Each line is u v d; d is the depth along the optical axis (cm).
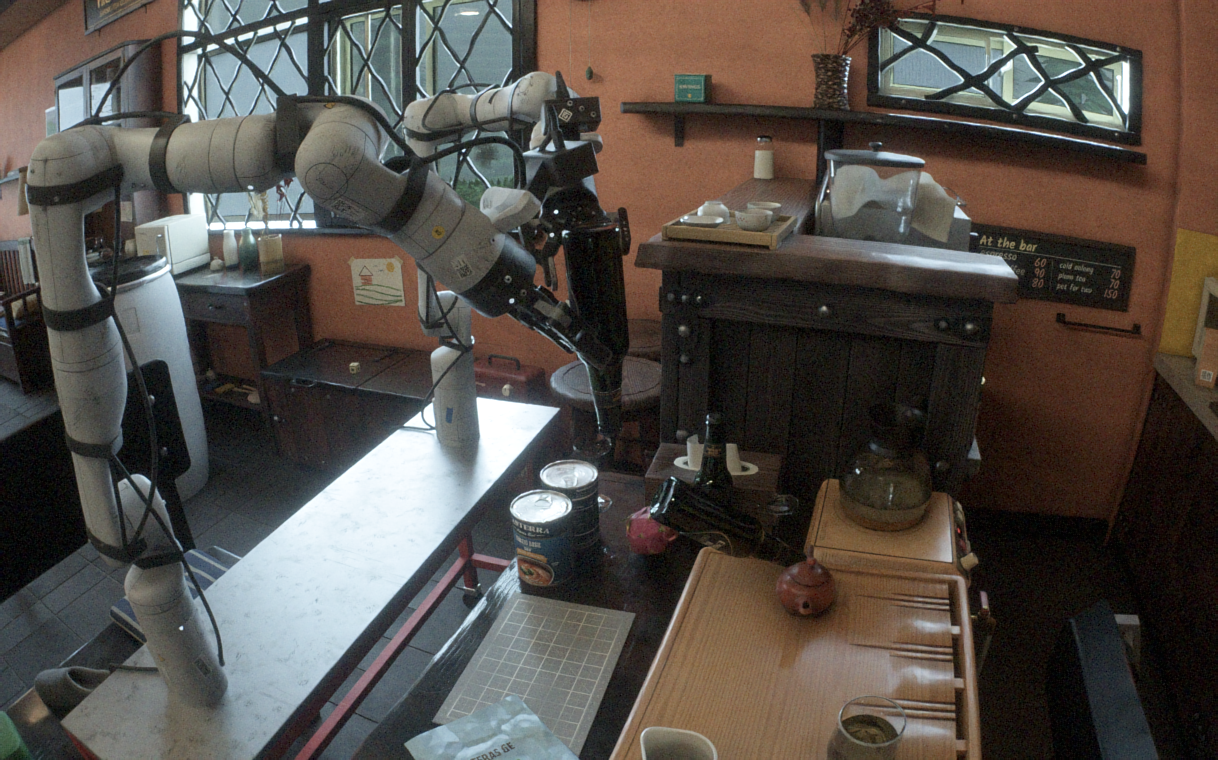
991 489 229.7
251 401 290.4
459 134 120.3
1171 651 143.0
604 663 85.4
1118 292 192.7
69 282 51.9
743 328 122.7
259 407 287.2
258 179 53.1
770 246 111.7
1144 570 176.6
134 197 286.8
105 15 284.6
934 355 114.3
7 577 90.1
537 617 93.7
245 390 299.4
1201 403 151.9
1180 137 167.3
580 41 222.7
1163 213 179.3
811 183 204.0
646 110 204.8
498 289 64.3
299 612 97.7
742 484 109.3
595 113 79.6
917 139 200.9
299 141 53.5
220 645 75.5
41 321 351.5
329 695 86.6
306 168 51.2
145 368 128.6
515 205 62.6
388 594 104.1
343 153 51.2
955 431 113.3
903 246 118.1
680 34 212.3
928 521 104.1
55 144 46.2
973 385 109.8
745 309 118.1
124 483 68.2
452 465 144.5
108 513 61.8
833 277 108.0
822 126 196.6
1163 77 164.4
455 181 124.9
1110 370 202.1
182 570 73.0
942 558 94.7
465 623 92.2
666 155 227.8
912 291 103.9
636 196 235.7
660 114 223.7
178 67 278.1
